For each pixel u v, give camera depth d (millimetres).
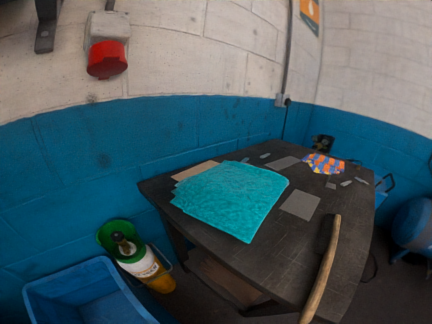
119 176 426
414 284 463
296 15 566
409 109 728
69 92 235
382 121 938
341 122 1194
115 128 359
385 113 892
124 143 396
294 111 1062
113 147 378
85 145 320
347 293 159
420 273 527
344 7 577
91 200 384
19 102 158
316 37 836
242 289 580
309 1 553
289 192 443
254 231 290
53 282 268
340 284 179
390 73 709
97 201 400
